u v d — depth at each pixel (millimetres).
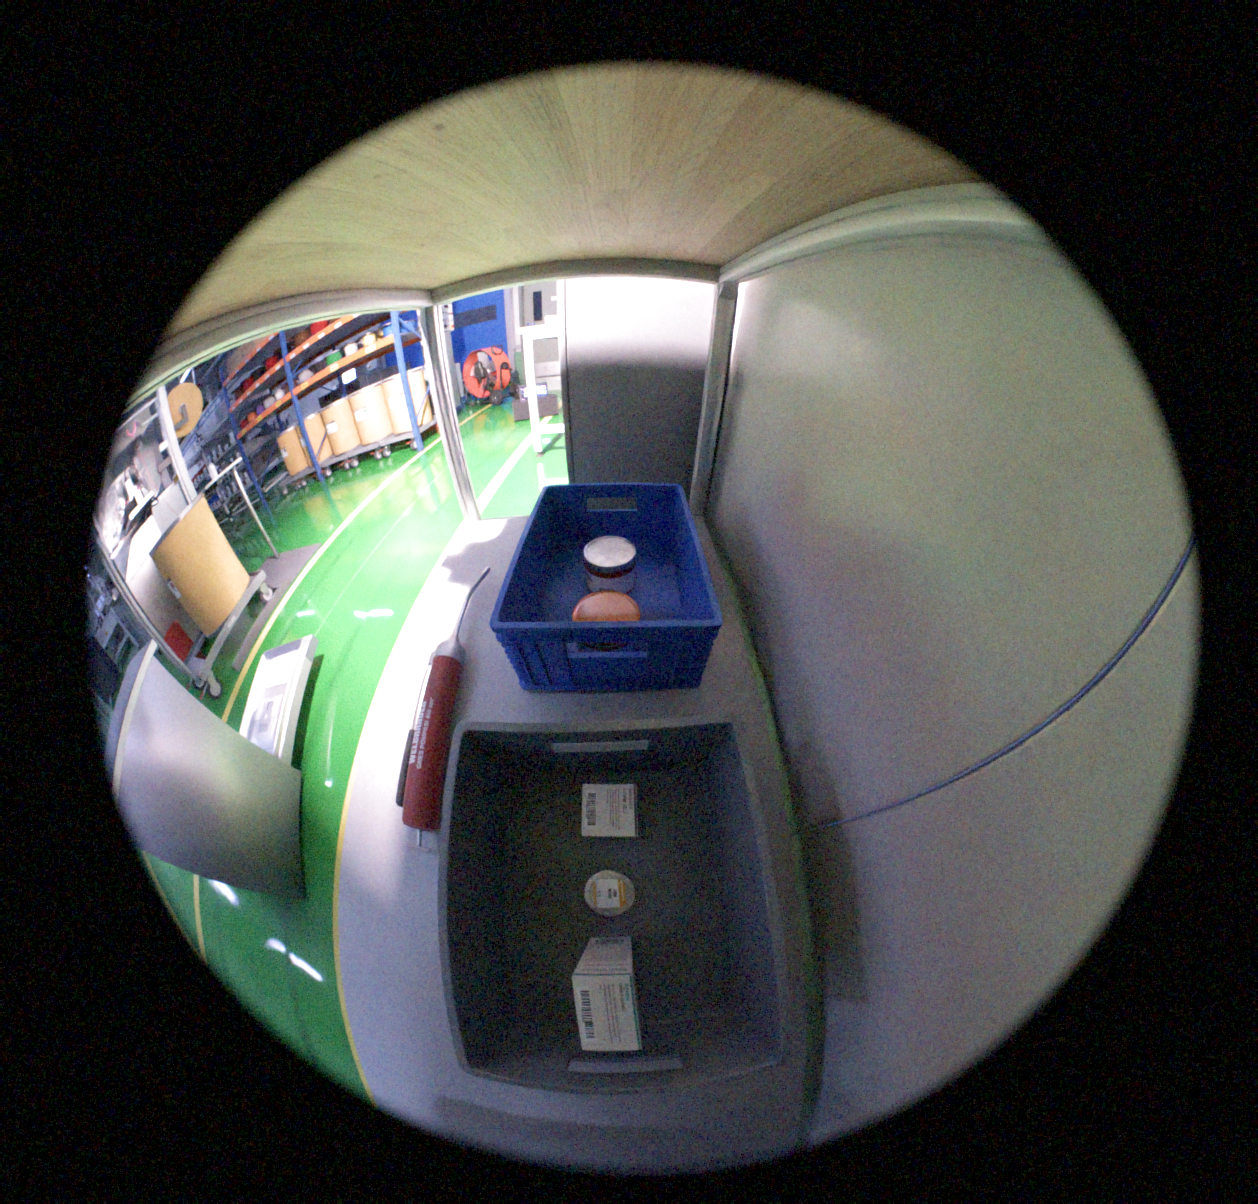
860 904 215
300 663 587
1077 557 62
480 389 3107
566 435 767
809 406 359
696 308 516
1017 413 81
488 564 716
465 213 106
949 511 175
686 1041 124
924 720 207
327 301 132
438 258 200
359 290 173
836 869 282
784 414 433
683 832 359
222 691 503
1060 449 55
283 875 223
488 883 254
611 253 336
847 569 333
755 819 242
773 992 129
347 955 139
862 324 201
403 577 972
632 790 348
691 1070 73
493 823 313
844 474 316
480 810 288
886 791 238
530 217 157
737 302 500
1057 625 82
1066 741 62
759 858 218
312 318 131
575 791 391
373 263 123
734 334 564
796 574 460
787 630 494
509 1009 157
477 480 1494
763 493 558
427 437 2286
